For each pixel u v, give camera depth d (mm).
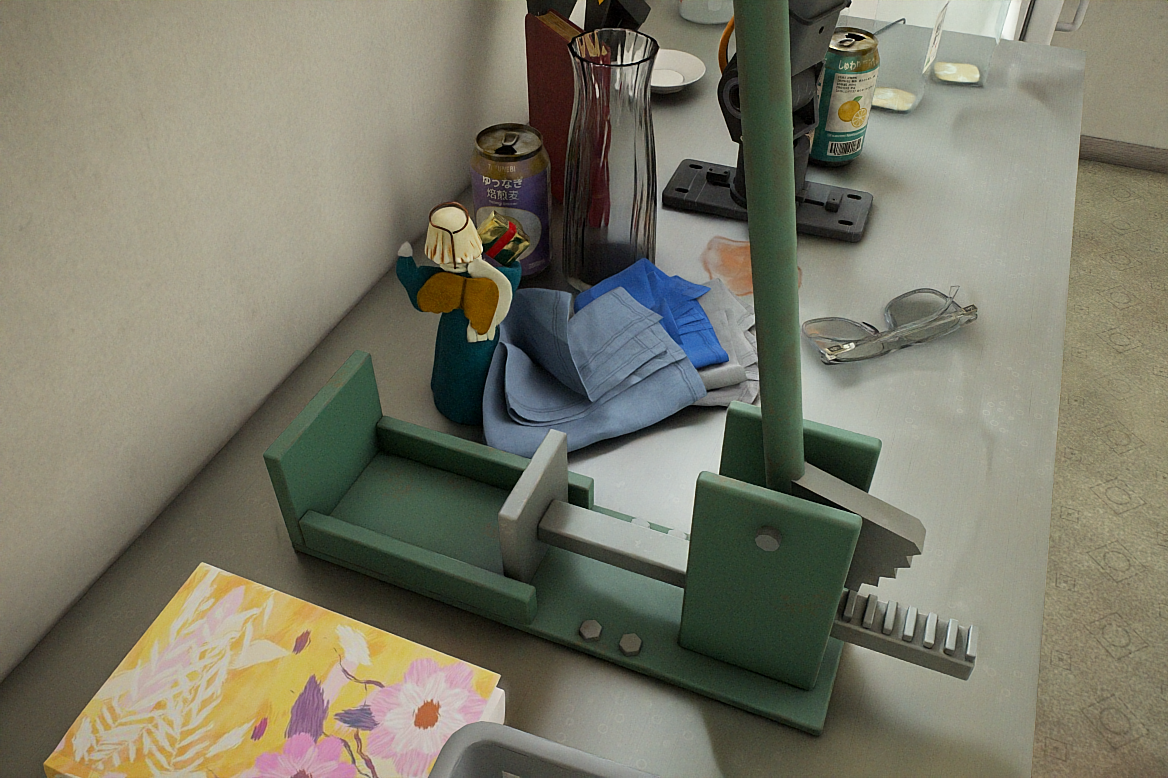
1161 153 2487
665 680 563
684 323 766
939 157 1002
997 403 734
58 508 579
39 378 542
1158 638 1506
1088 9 2350
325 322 798
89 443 589
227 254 663
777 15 342
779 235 397
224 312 675
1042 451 698
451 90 895
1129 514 1687
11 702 557
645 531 580
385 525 640
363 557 606
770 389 449
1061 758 1365
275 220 702
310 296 768
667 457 695
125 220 571
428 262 870
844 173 979
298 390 748
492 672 519
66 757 502
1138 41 2353
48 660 577
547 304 701
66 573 599
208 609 556
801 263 867
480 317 674
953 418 723
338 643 537
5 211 495
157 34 557
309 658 532
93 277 559
